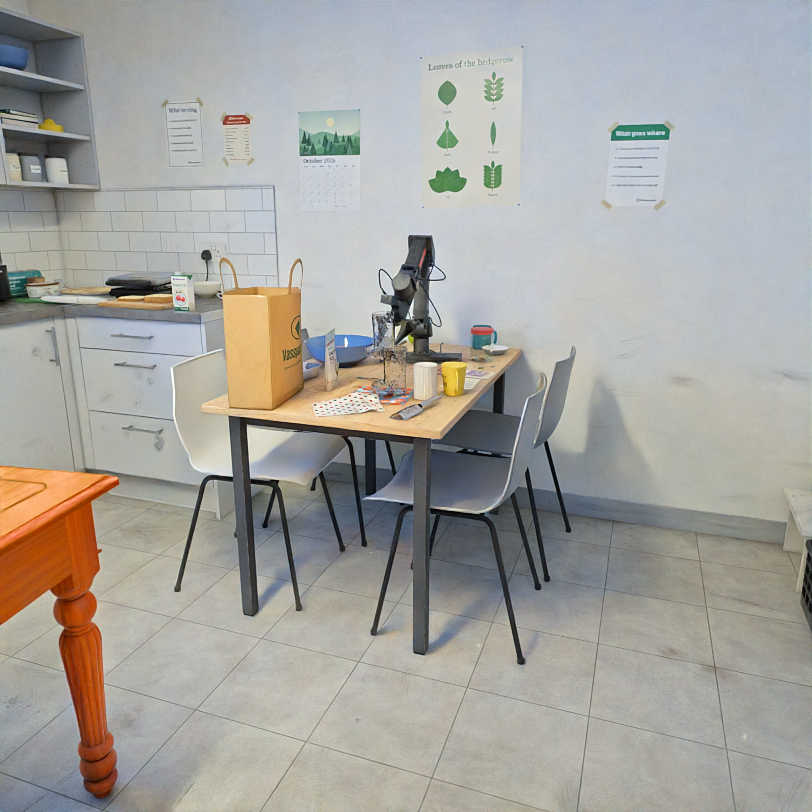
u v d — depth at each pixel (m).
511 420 2.756
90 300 2.930
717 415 2.665
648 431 2.772
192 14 2.995
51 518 1.185
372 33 2.749
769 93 2.339
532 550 2.641
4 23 2.980
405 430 1.773
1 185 2.995
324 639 2.084
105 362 2.902
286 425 1.975
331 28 2.801
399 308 2.187
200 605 2.267
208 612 2.226
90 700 1.432
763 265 2.478
